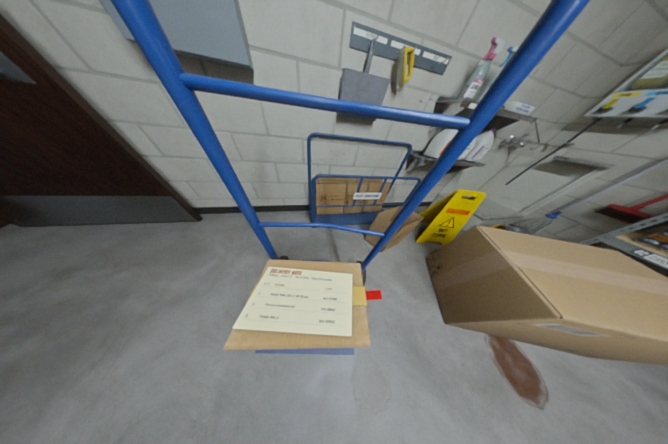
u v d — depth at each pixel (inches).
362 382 21.27
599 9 28.78
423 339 26.59
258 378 20.39
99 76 22.60
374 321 28.05
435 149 41.15
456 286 29.33
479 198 38.92
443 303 31.06
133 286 28.01
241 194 10.72
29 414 16.23
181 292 28.16
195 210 46.21
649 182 36.92
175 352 21.49
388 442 17.49
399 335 26.66
